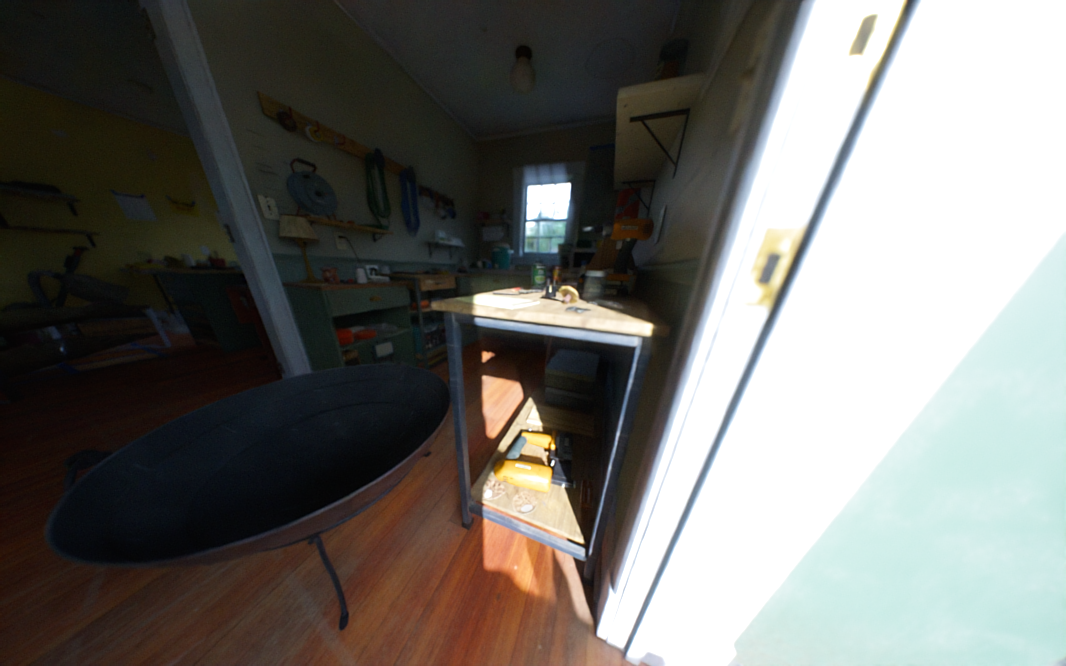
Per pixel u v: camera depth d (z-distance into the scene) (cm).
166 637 58.1
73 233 248.7
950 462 32.0
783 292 25.6
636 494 47.3
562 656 57.8
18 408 138.2
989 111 18.2
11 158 223.5
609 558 63.7
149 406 145.1
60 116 239.8
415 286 181.5
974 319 21.8
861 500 37.2
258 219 122.9
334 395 101.2
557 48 168.7
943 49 17.4
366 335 158.8
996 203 19.4
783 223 24.1
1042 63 16.9
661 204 86.6
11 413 133.8
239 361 212.7
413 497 95.6
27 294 238.3
